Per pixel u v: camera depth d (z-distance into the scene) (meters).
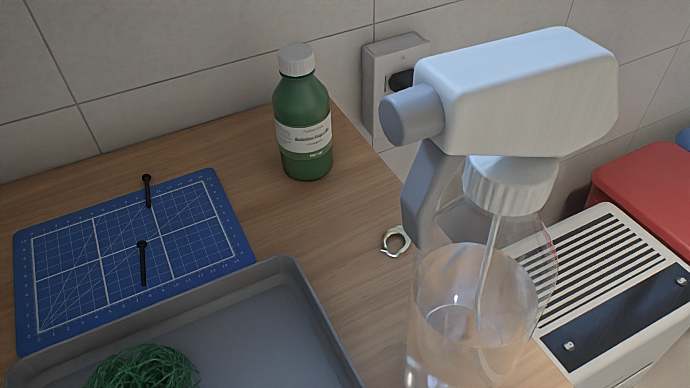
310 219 0.437
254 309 0.372
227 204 0.449
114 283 0.392
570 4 0.694
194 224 0.433
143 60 0.467
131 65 0.465
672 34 0.866
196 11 0.461
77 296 0.384
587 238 0.752
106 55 0.449
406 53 0.567
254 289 0.382
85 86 0.458
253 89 0.543
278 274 0.387
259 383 0.332
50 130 0.469
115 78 0.466
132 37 0.449
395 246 0.414
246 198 0.457
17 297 0.385
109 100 0.477
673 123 1.105
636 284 0.695
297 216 0.440
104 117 0.485
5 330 0.367
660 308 0.668
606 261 0.722
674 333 0.715
